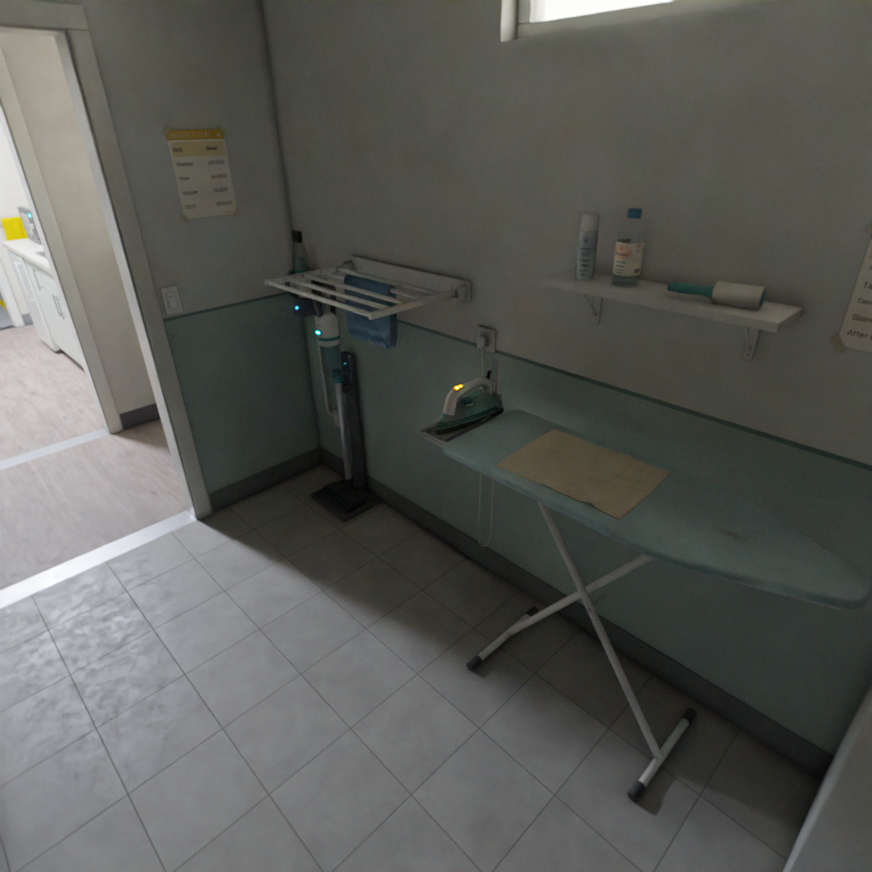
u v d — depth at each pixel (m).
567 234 1.691
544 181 1.685
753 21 1.203
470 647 2.169
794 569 1.246
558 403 1.937
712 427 1.575
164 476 3.278
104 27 2.005
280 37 2.317
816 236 1.254
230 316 2.676
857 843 1.148
